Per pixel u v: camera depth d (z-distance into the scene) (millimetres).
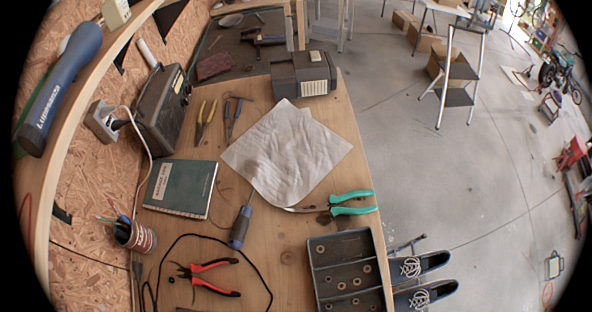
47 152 110
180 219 495
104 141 403
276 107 646
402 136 1701
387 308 350
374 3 3049
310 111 642
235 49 959
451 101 1580
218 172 558
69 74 141
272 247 462
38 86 159
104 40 223
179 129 617
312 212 492
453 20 2947
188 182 534
